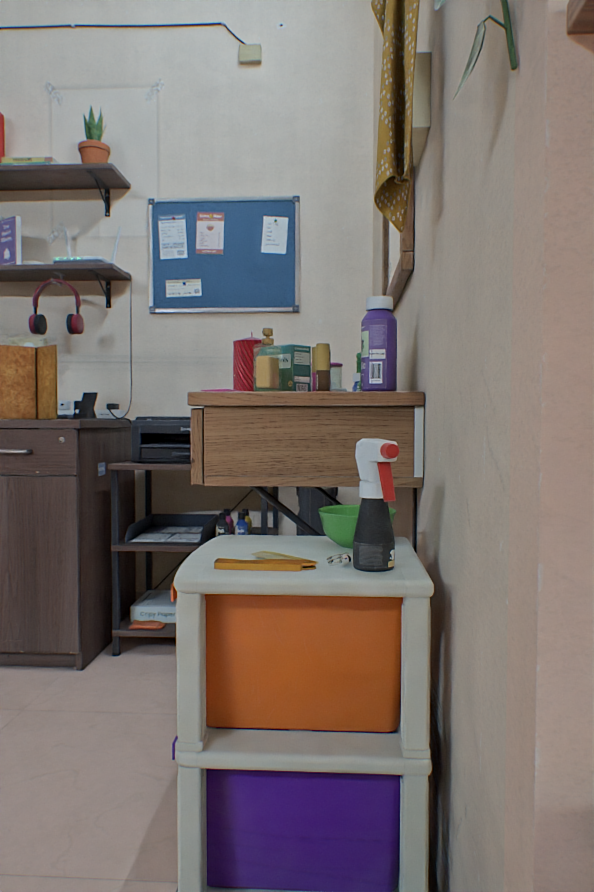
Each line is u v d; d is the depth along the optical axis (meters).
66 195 2.467
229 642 0.712
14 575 1.956
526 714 0.418
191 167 2.436
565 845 0.400
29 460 1.939
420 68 0.872
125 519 2.372
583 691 0.395
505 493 0.473
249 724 0.721
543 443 0.391
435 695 0.803
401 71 0.757
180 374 2.470
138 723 1.643
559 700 0.396
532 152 0.410
